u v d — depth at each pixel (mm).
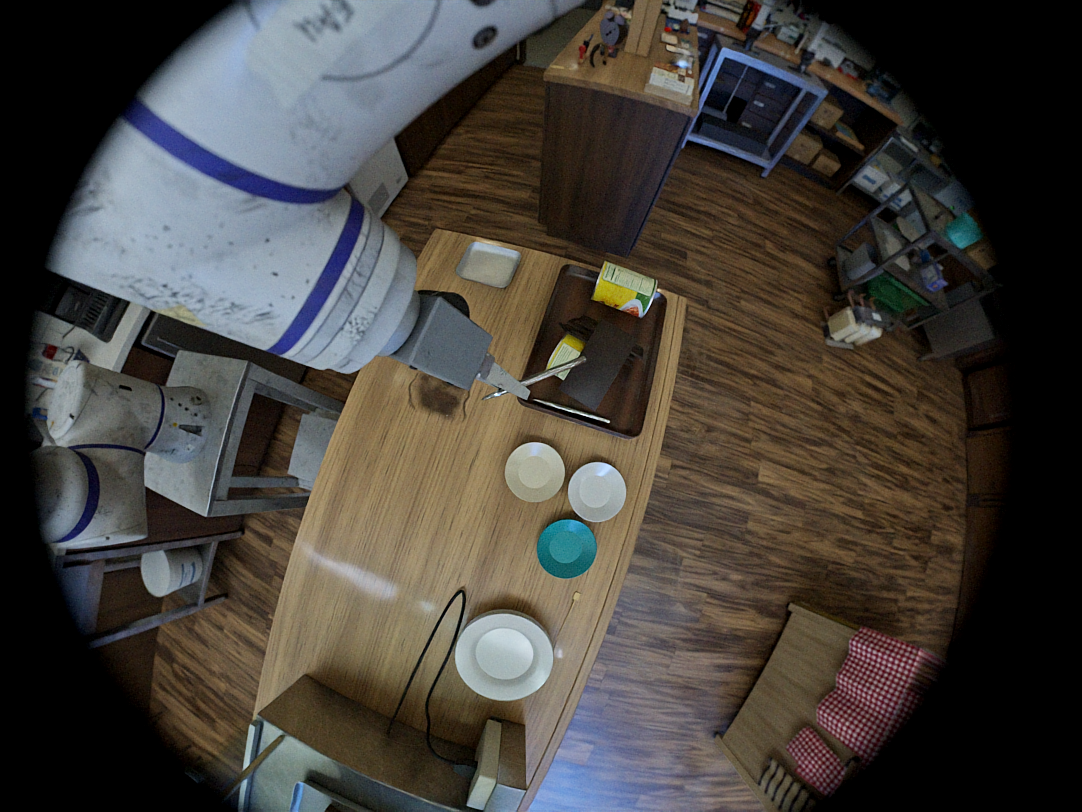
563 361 455
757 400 1464
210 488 524
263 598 1213
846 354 1541
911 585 1167
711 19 1278
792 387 1483
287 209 82
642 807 946
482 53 63
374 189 1553
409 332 184
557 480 488
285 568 1257
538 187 1809
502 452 513
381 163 1502
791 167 1974
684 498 1350
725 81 1577
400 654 429
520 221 1731
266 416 1284
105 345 580
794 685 886
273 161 62
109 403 337
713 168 1919
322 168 75
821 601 1193
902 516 1280
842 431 1419
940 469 1341
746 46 1163
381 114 68
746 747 860
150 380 701
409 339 186
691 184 1855
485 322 570
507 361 552
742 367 1509
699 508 1337
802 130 1721
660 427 523
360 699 405
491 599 456
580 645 436
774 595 1218
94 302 550
